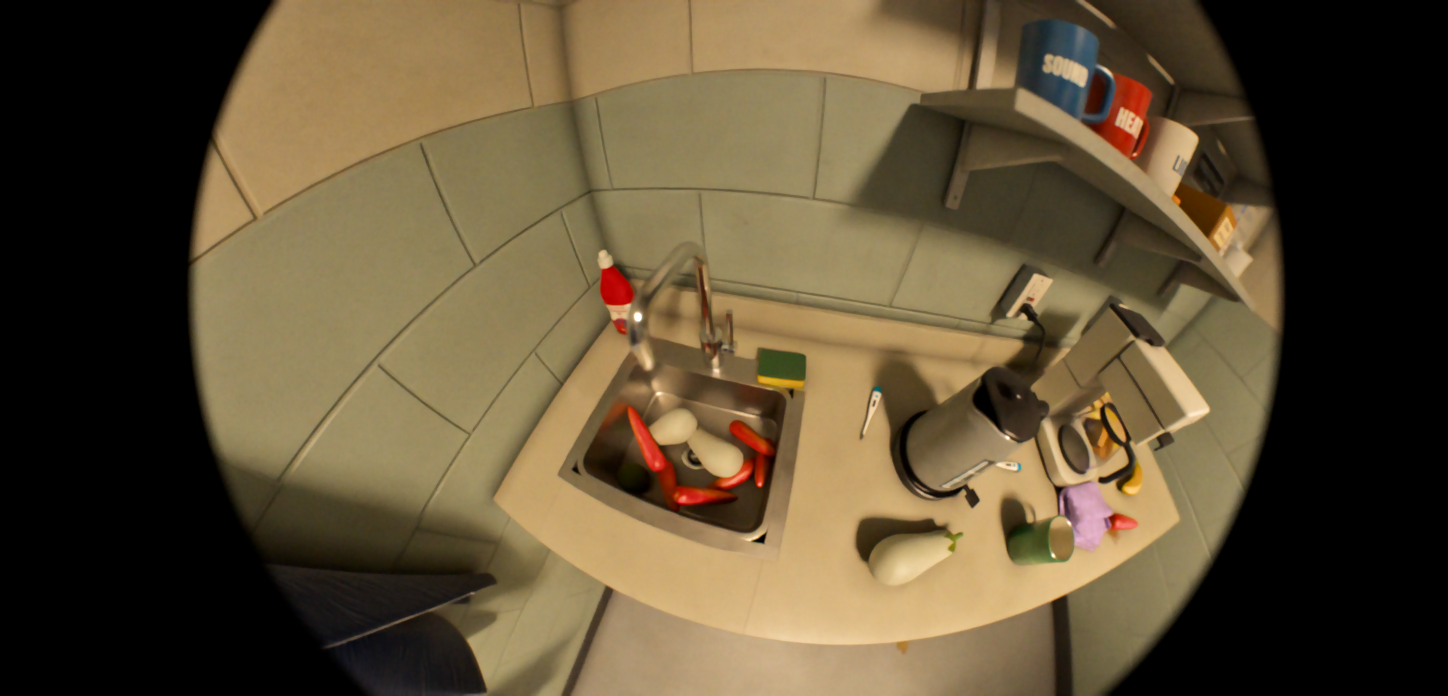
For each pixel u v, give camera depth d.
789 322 0.558
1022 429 0.167
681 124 0.363
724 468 0.412
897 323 0.492
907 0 0.159
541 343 0.413
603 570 0.211
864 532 0.263
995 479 0.267
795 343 0.573
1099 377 0.178
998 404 0.201
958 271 0.393
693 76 0.306
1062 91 0.071
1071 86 0.063
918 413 0.393
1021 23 0.104
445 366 0.215
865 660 0.304
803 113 0.314
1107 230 0.191
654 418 0.569
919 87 0.236
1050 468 0.222
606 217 0.523
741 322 0.595
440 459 0.179
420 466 0.144
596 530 0.259
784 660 0.360
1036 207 0.258
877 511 0.286
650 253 0.560
